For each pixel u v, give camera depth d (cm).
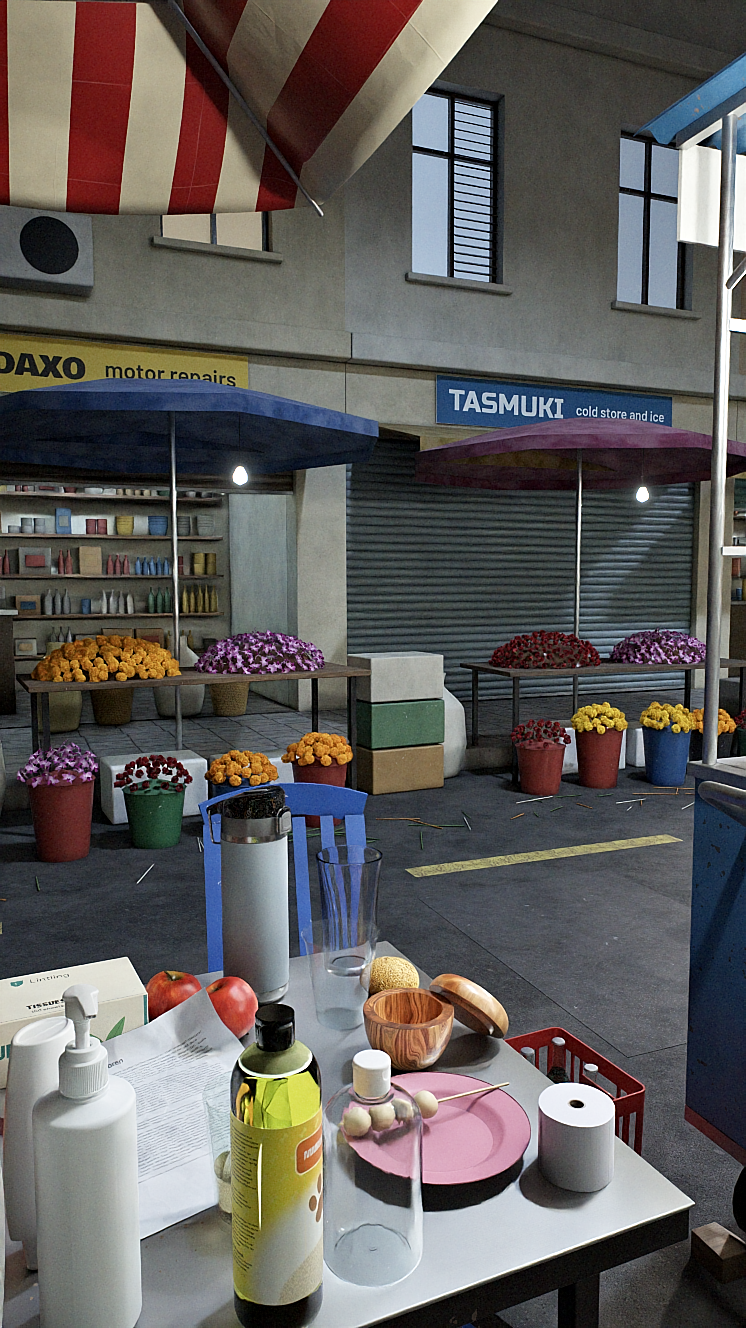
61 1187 57.6
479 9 142.3
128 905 346.4
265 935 106.9
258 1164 58.9
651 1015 256.8
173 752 500.7
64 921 330.1
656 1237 72.5
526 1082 91.5
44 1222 58.4
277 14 160.8
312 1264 60.8
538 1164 77.9
